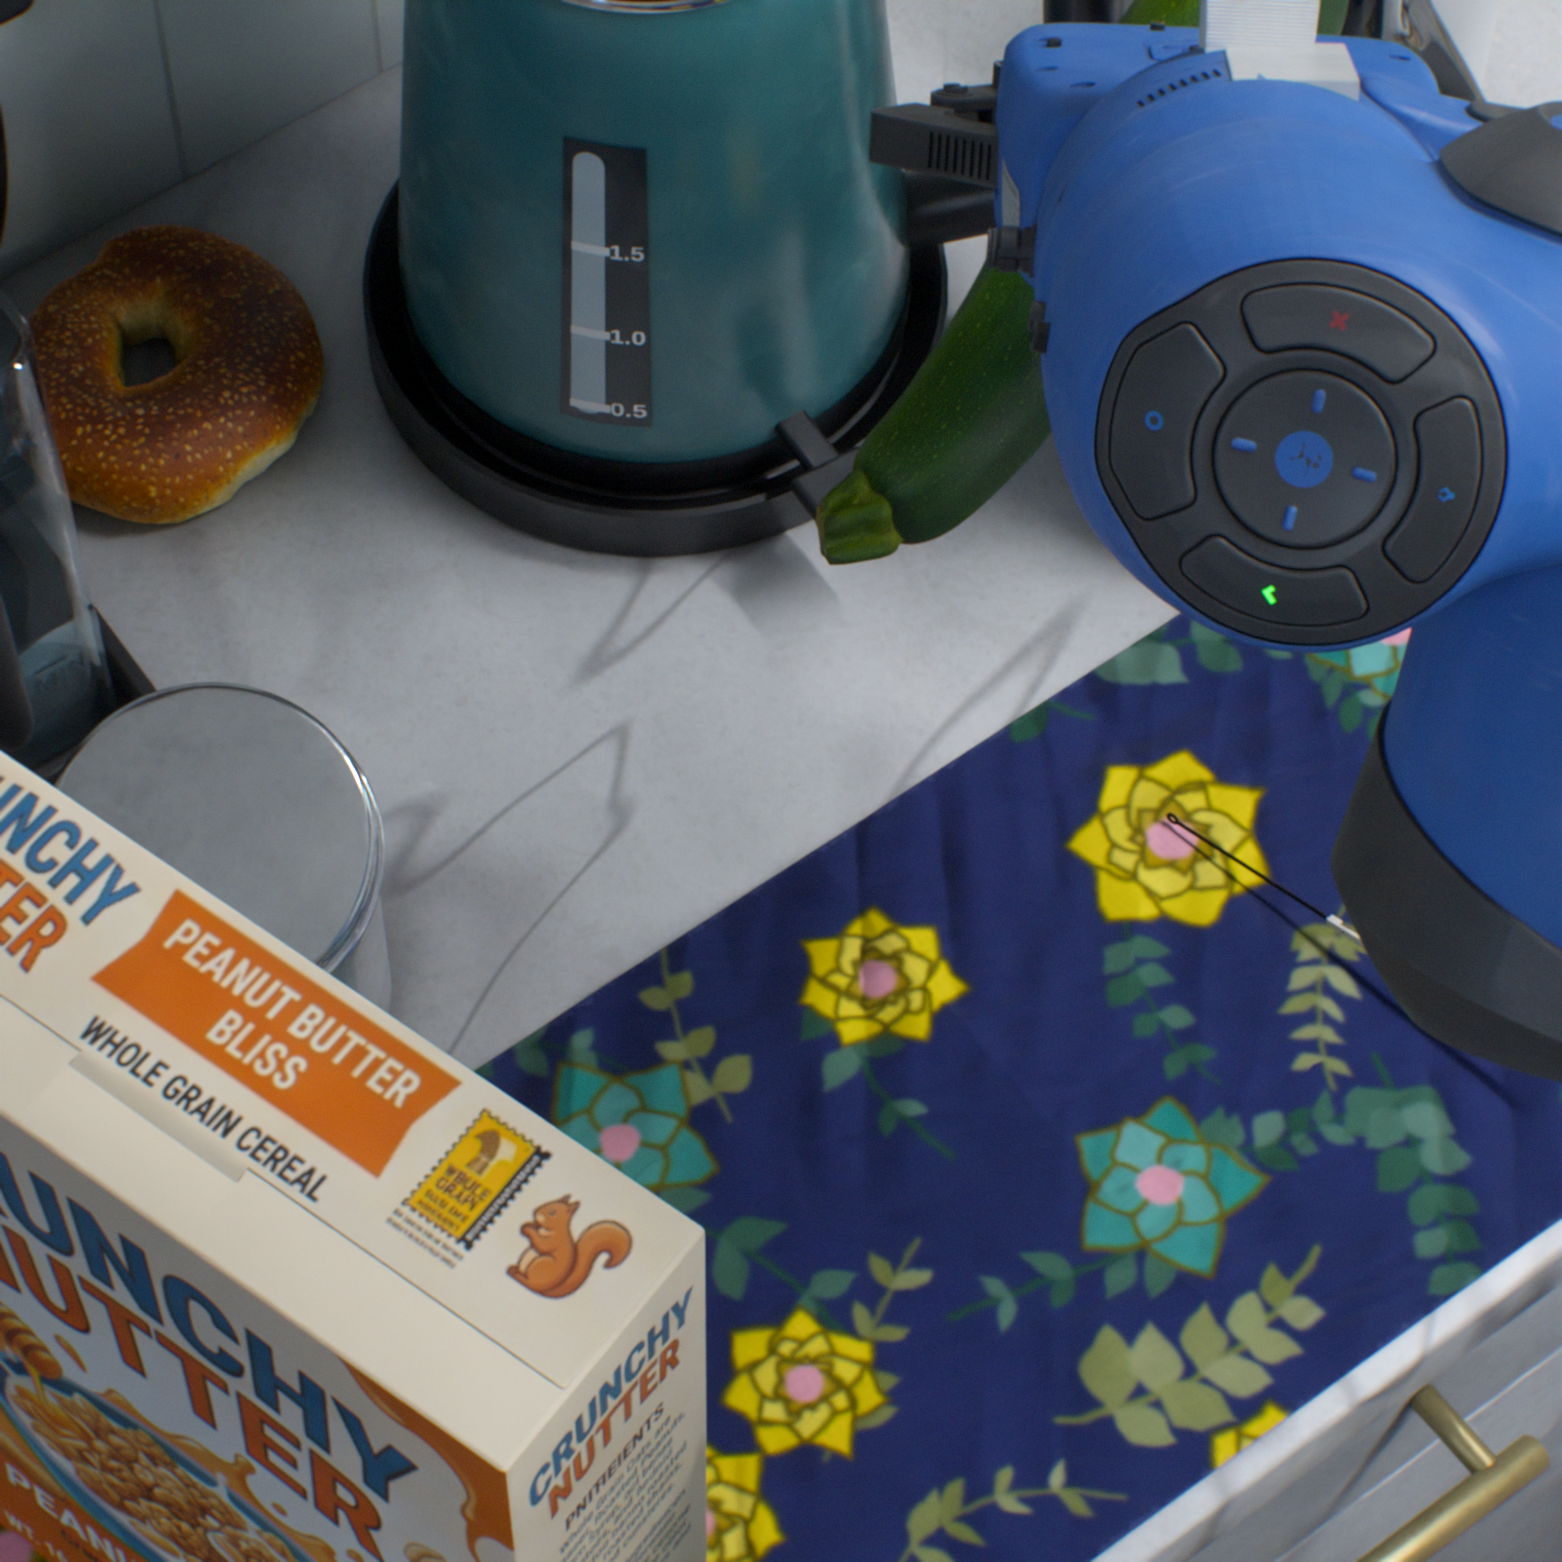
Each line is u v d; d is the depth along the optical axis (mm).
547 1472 810
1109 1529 1105
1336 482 726
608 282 1185
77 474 1255
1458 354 717
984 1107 1169
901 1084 1173
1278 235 725
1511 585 782
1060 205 840
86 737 1089
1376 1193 1158
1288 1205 1155
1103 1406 1123
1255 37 867
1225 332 723
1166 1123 1168
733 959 1193
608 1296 805
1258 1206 1155
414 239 1238
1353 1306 1139
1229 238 730
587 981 1191
